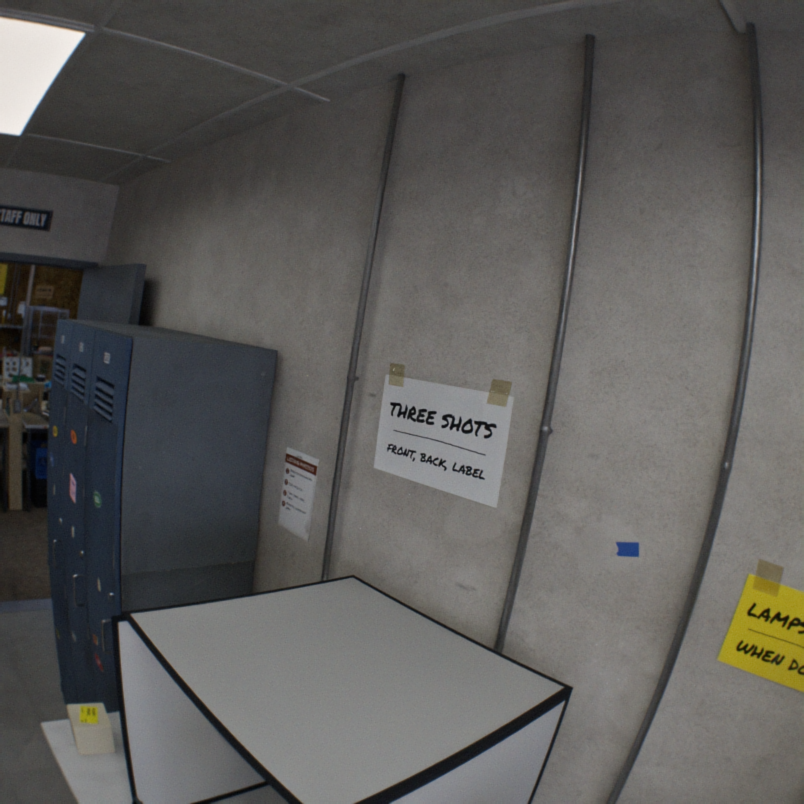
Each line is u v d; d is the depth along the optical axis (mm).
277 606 1148
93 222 2973
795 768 700
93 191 2924
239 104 1697
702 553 860
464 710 872
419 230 1350
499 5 956
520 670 1023
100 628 1580
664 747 888
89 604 1656
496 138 1198
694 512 901
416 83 1370
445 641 1111
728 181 852
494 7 968
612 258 1017
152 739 1041
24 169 2559
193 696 780
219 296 2006
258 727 743
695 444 906
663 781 876
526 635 1120
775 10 679
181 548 1577
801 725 712
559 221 1094
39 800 1598
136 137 2076
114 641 963
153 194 2584
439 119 1314
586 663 1022
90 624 1667
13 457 4450
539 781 996
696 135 886
